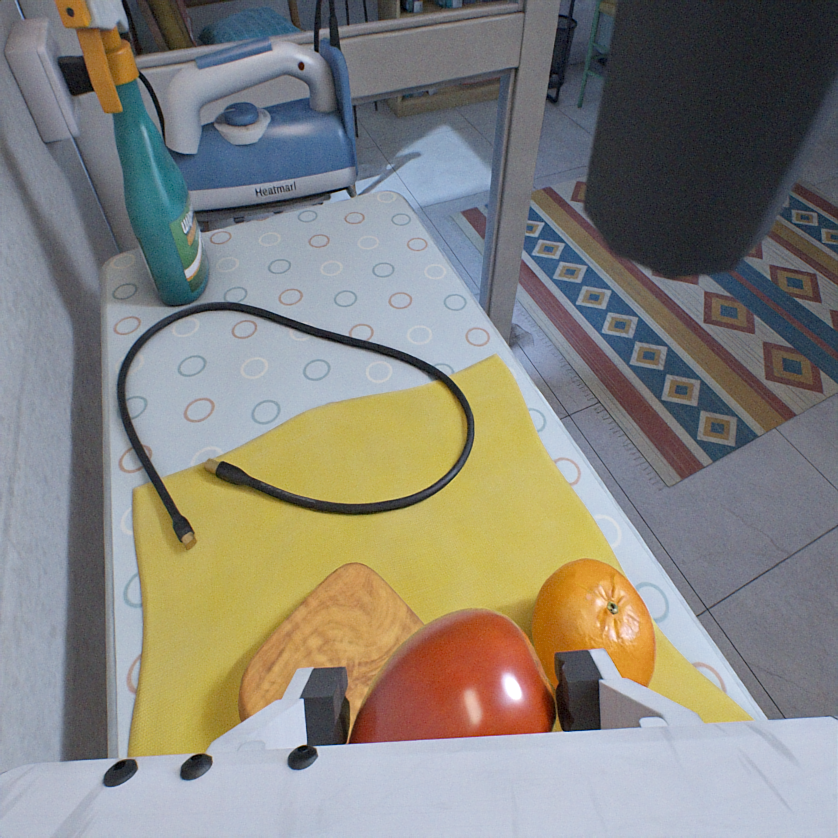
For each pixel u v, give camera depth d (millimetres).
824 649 1208
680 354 1796
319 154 621
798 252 2201
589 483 392
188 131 568
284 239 577
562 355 1779
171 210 450
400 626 300
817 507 1442
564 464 402
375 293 524
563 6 3283
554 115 3001
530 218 2306
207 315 496
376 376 454
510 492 385
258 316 497
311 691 136
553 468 398
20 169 493
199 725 287
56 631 336
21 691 283
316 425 417
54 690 316
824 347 1839
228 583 337
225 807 87
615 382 1706
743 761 86
